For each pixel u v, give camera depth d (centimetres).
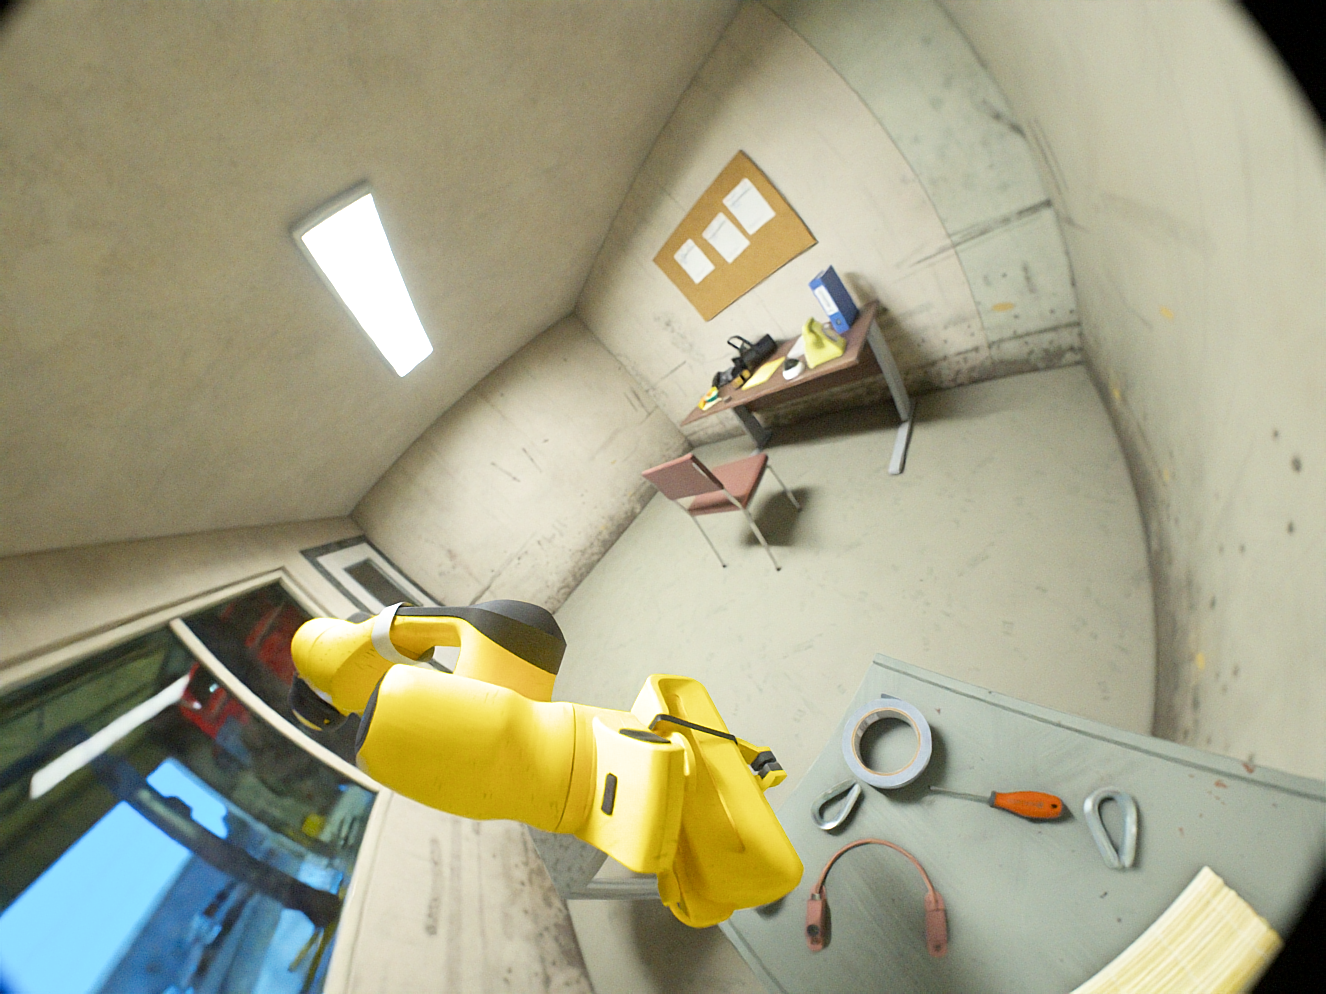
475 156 67.1
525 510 304.4
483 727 12.5
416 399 200.9
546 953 40.3
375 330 103.4
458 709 12.8
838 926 10.8
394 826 58.4
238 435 70.2
